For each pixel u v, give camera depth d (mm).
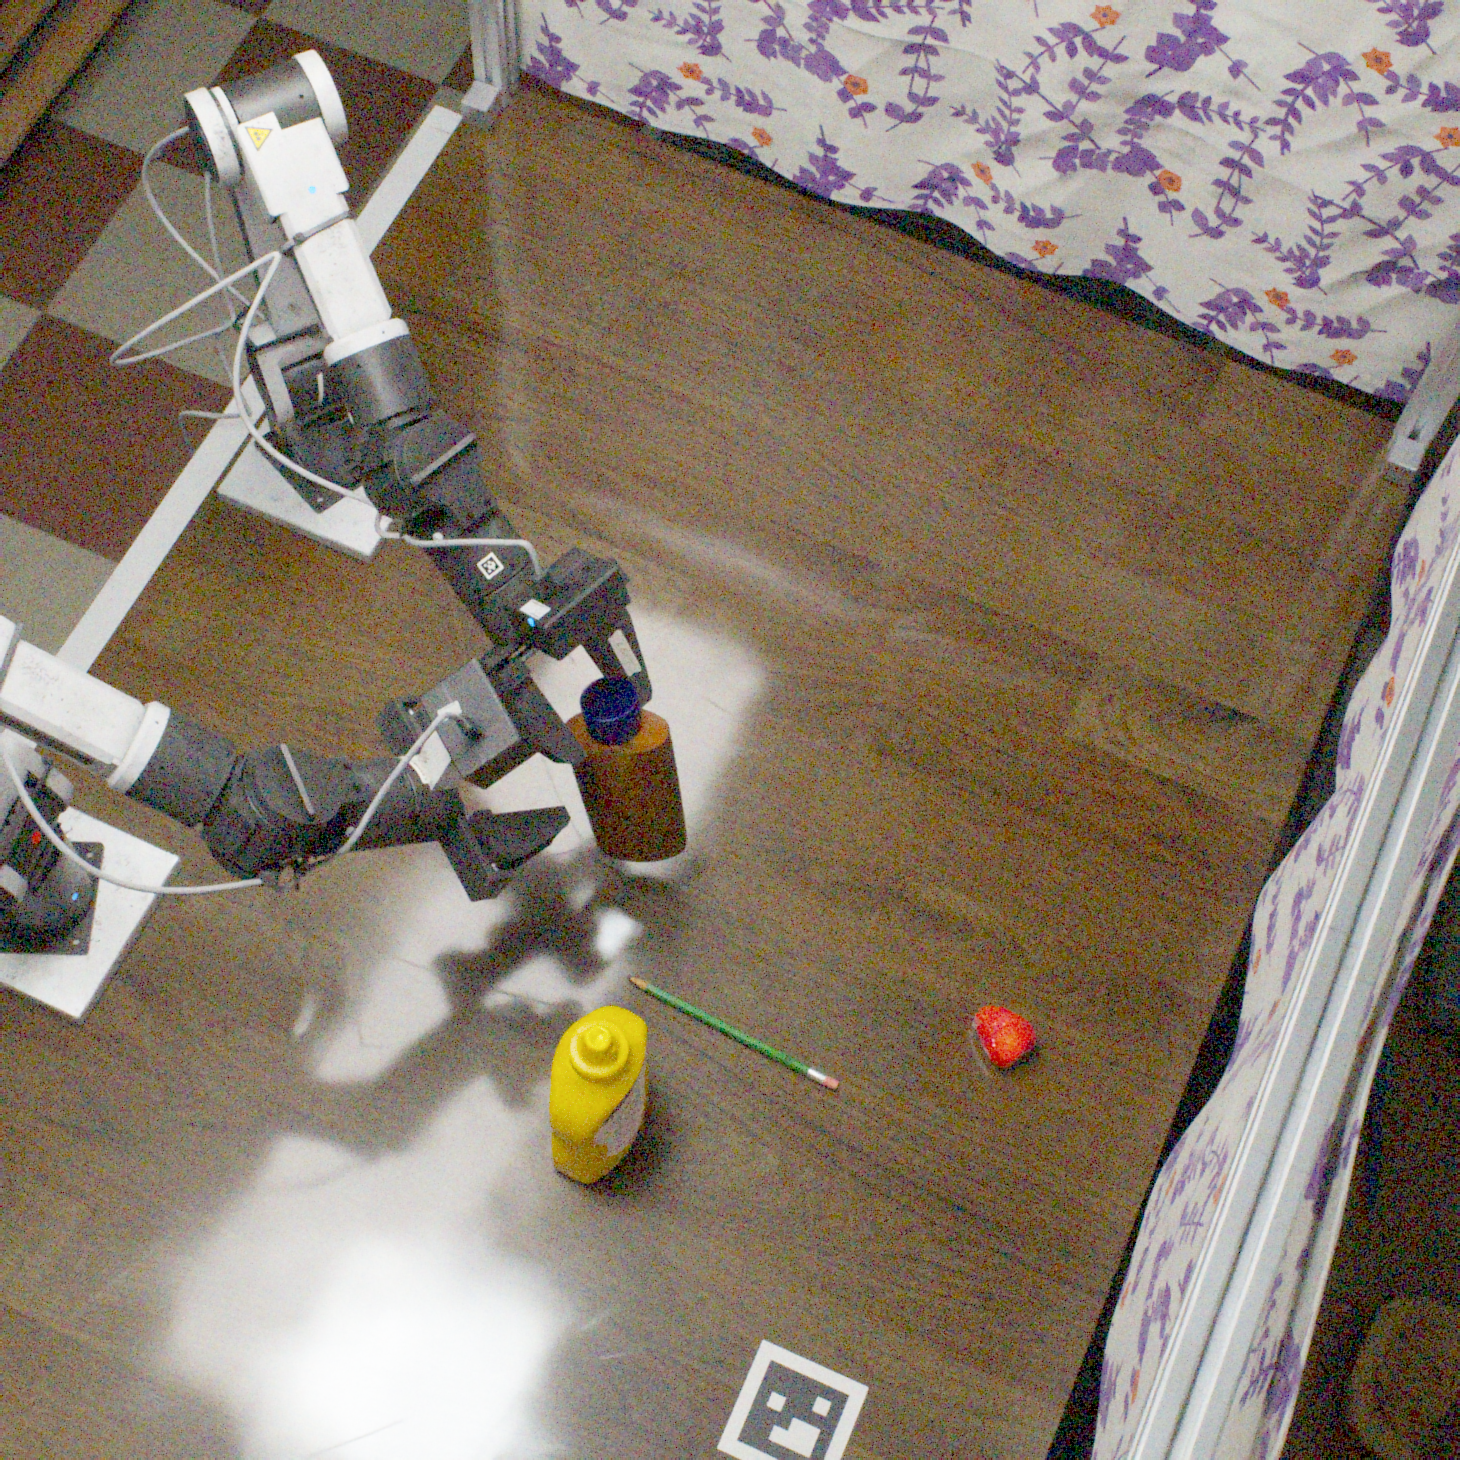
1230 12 1642
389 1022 1617
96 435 2927
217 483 1820
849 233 1963
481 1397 1500
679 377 1886
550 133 2002
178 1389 1495
